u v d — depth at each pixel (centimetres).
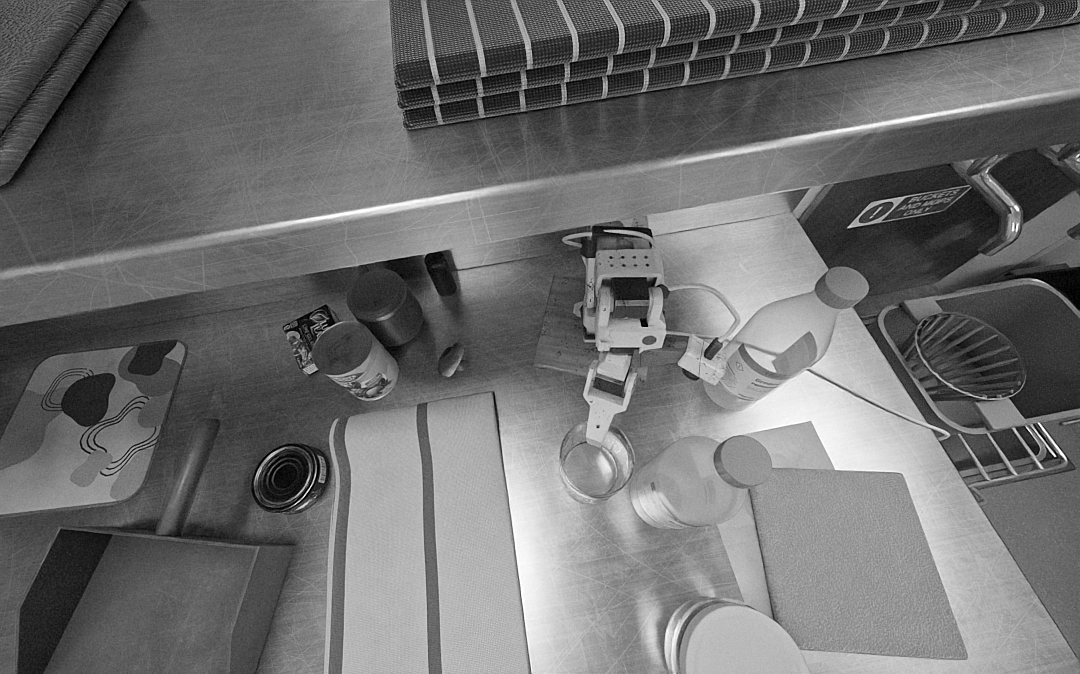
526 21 17.7
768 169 19.4
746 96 19.7
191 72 23.1
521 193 18.0
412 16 18.3
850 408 54.8
